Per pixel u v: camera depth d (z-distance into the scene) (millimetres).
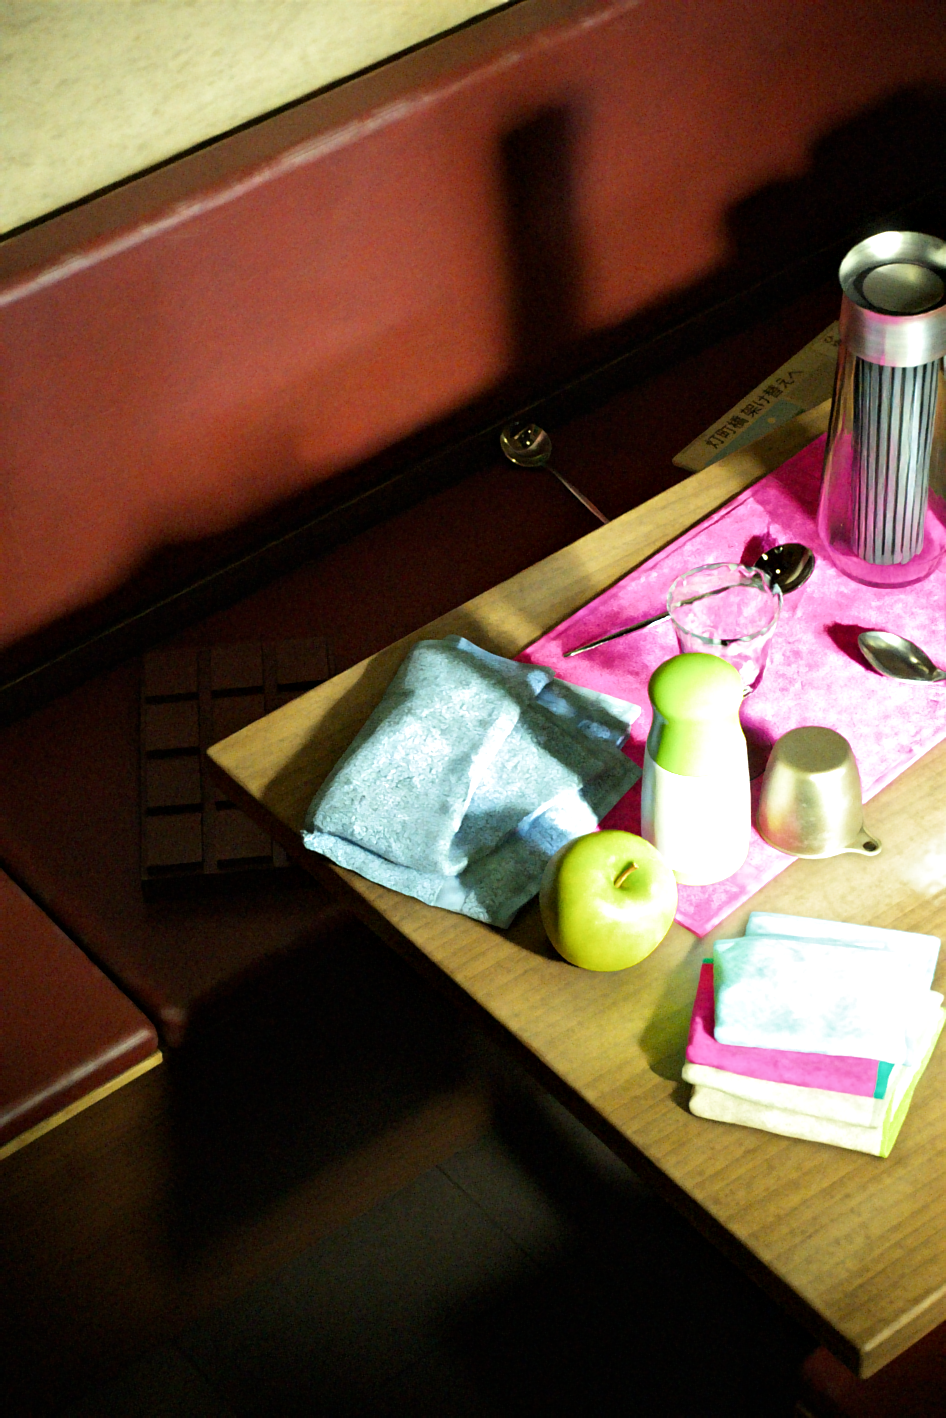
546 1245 2859
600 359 3045
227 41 2636
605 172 2903
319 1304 2822
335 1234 2878
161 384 2681
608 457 2998
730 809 2137
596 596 2412
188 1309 2792
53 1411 2741
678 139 2945
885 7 3038
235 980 2539
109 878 2620
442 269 2831
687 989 2117
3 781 2710
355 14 2713
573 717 2291
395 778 2227
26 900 2608
